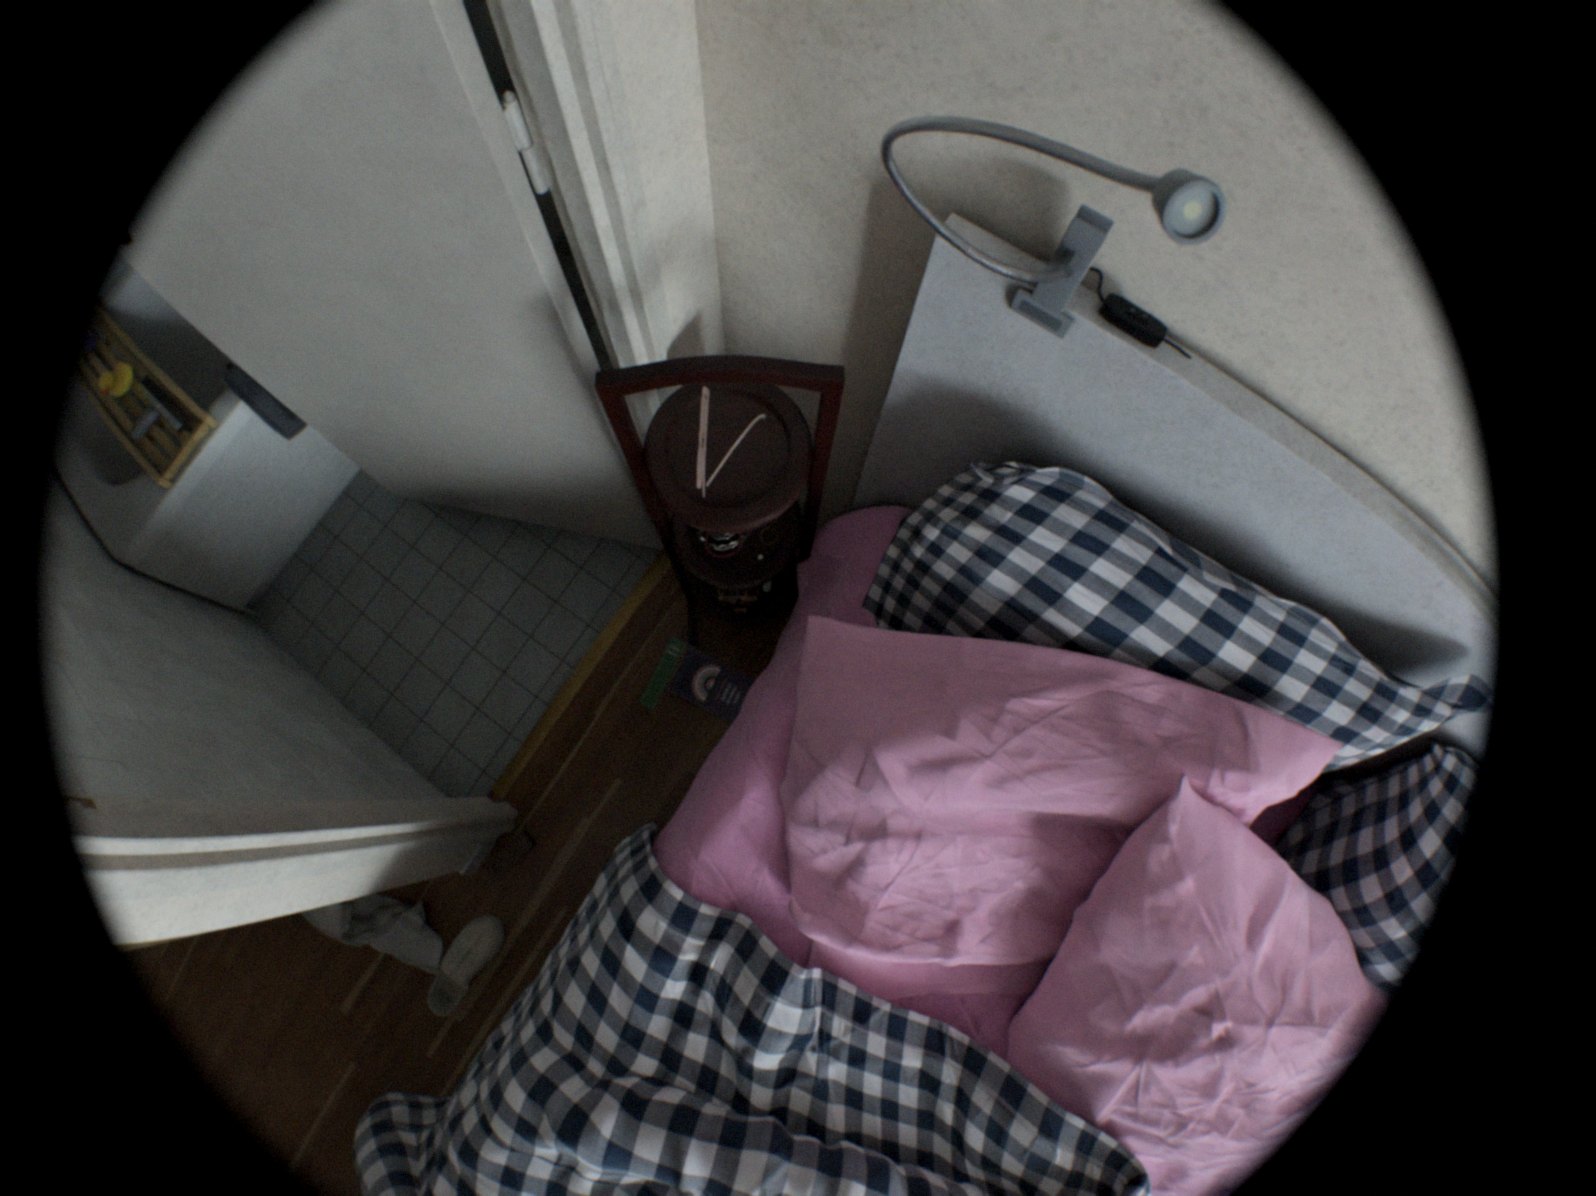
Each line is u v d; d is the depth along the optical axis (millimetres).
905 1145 751
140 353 1185
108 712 704
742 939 817
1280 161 381
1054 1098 746
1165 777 658
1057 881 742
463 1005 1298
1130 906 650
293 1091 1232
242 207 642
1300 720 644
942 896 791
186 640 1101
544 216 1663
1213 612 638
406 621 1516
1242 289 482
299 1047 1260
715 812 891
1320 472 511
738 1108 759
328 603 1528
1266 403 528
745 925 828
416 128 522
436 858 1151
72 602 834
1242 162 401
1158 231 490
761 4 519
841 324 846
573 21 436
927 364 726
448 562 1555
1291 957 625
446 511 1590
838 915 809
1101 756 683
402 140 537
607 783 1423
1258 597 625
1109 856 733
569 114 499
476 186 582
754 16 533
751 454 831
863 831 792
